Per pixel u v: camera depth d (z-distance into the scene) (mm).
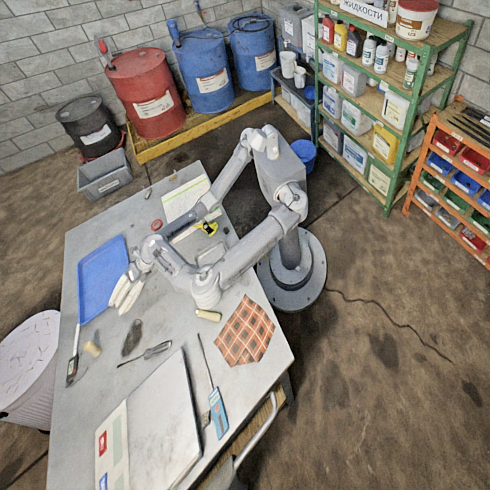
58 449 1070
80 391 1166
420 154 2012
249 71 3557
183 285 1020
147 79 2740
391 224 2384
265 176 1348
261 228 1148
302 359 1775
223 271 1025
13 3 2507
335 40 2189
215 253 1500
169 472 970
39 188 2883
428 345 1805
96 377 1189
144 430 1035
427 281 2056
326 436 1567
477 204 1771
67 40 2838
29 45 2691
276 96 3665
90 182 2883
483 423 1592
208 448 1036
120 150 2928
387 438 1557
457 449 1533
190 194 1792
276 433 1582
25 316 2067
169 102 3032
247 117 3558
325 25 2221
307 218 2462
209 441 1046
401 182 2404
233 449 1422
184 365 1140
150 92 2814
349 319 1907
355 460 1513
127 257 1483
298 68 3109
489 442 1549
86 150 2921
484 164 1746
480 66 1736
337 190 2666
